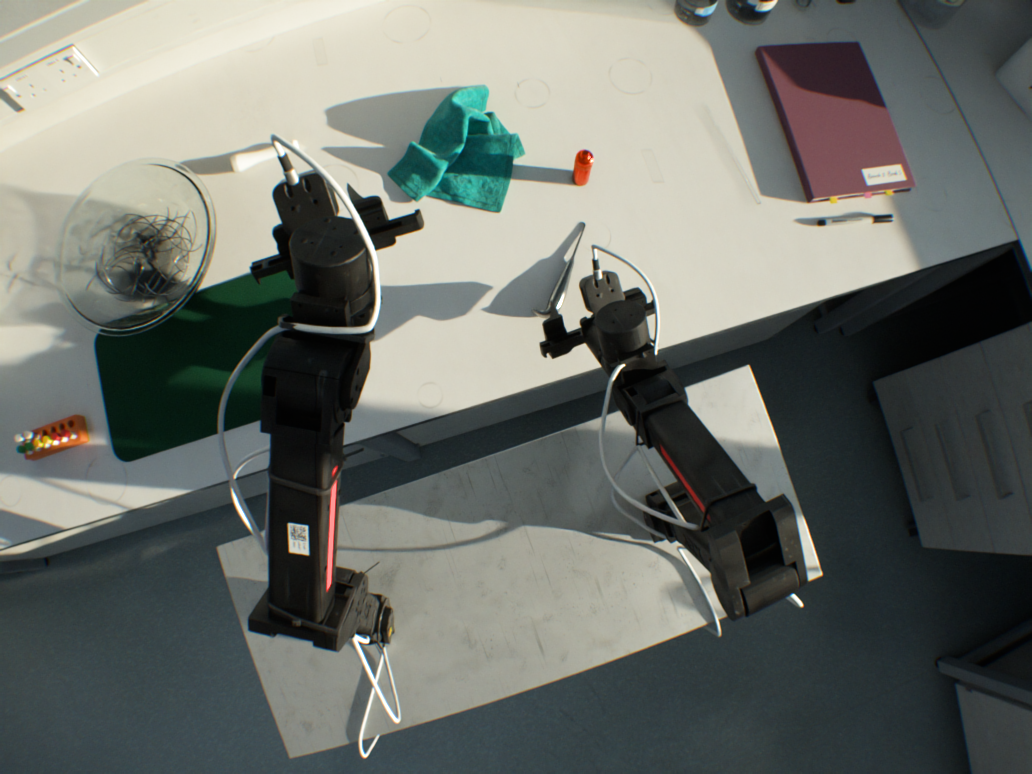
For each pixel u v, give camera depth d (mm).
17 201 1132
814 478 1950
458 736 1845
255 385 1076
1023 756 1442
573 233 1115
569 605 1045
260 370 1080
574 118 1146
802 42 1175
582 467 1076
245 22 1112
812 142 1119
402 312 1096
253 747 1834
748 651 1877
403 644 1036
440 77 1158
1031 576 1896
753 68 1164
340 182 1129
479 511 1066
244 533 1928
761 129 1145
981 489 1490
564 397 1773
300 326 550
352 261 532
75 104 1128
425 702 1023
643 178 1129
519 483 1072
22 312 1099
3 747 1813
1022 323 2019
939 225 1121
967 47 1183
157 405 1072
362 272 550
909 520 1929
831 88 1136
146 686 1857
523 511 1066
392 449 1552
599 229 1116
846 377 1993
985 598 1889
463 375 1081
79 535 1570
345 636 642
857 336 2012
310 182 570
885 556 1914
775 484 1071
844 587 1902
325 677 1028
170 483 1056
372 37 1172
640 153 1136
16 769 1803
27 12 903
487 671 1030
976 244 1117
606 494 1070
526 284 1102
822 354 2003
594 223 1117
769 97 1155
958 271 1377
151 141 1145
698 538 799
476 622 1041
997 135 1153
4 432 1067
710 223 1118
